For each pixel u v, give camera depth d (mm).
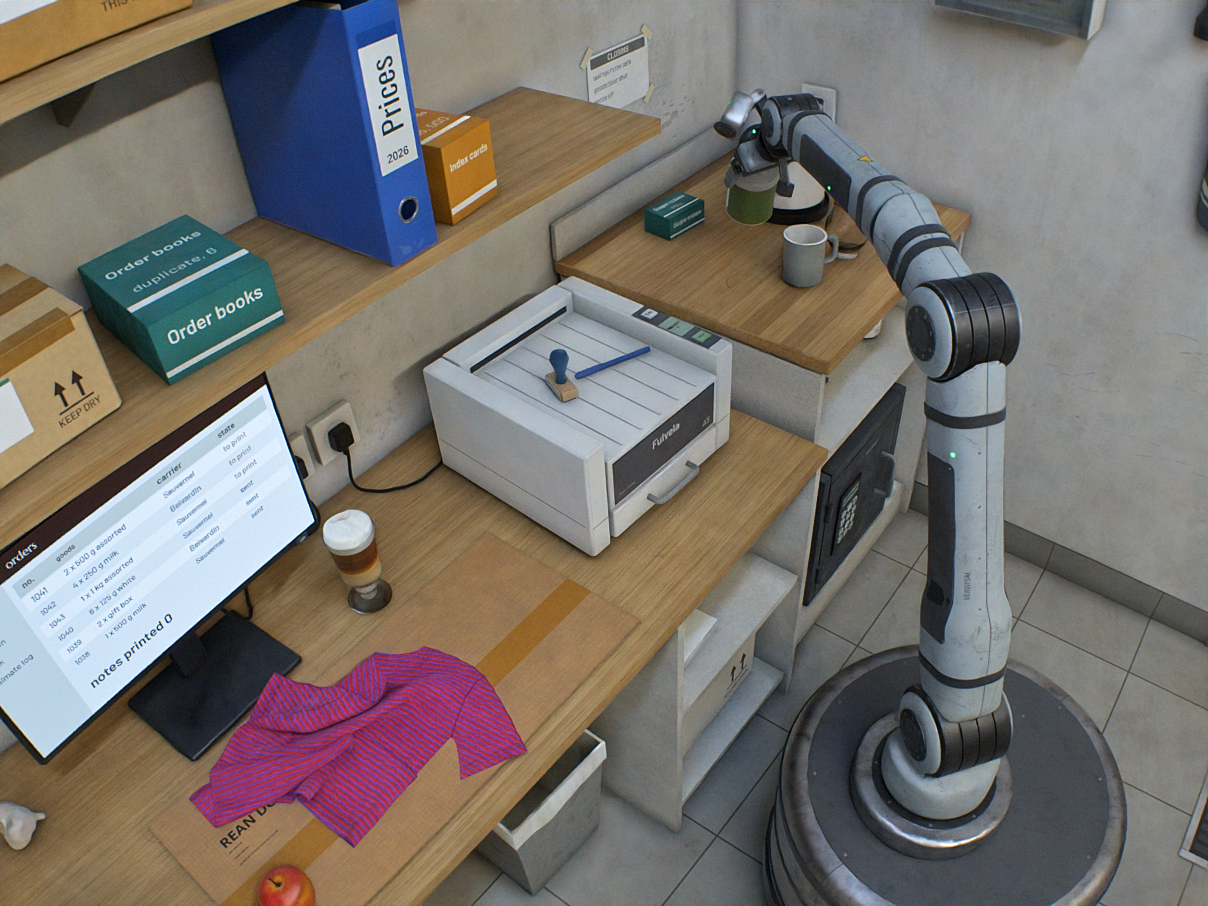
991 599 1190
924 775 1337
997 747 1279
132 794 1202
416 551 1521
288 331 1057
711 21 1968
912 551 2436
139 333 976
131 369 1024
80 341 898
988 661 1209
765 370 1669
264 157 1186
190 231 1094
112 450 919
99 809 1184
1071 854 1354
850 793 1475
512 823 1933
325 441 1548
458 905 1805
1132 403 1943
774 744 2043
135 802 1193
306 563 1513
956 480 1143
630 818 1933
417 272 1173
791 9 1942
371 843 1141
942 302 1070
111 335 1082
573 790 1672
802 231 1744
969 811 1366
